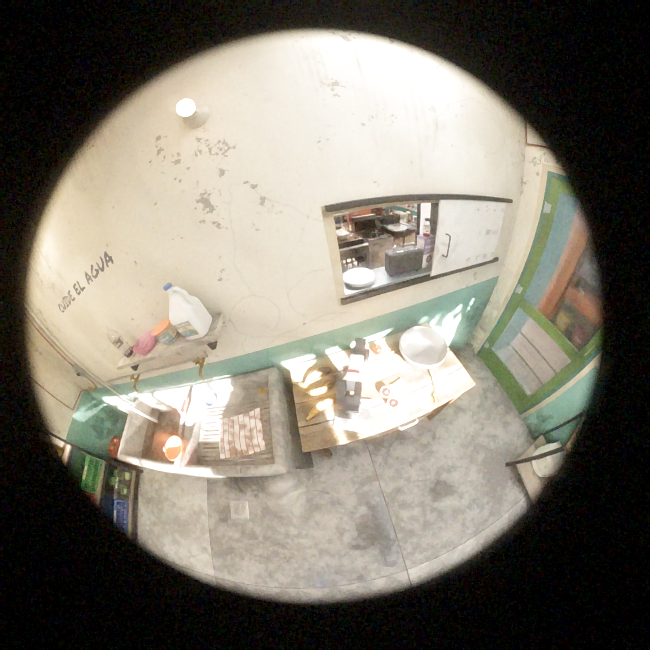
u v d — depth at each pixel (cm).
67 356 74.6
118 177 34.3
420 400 88.0
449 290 113.2
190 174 46.3
